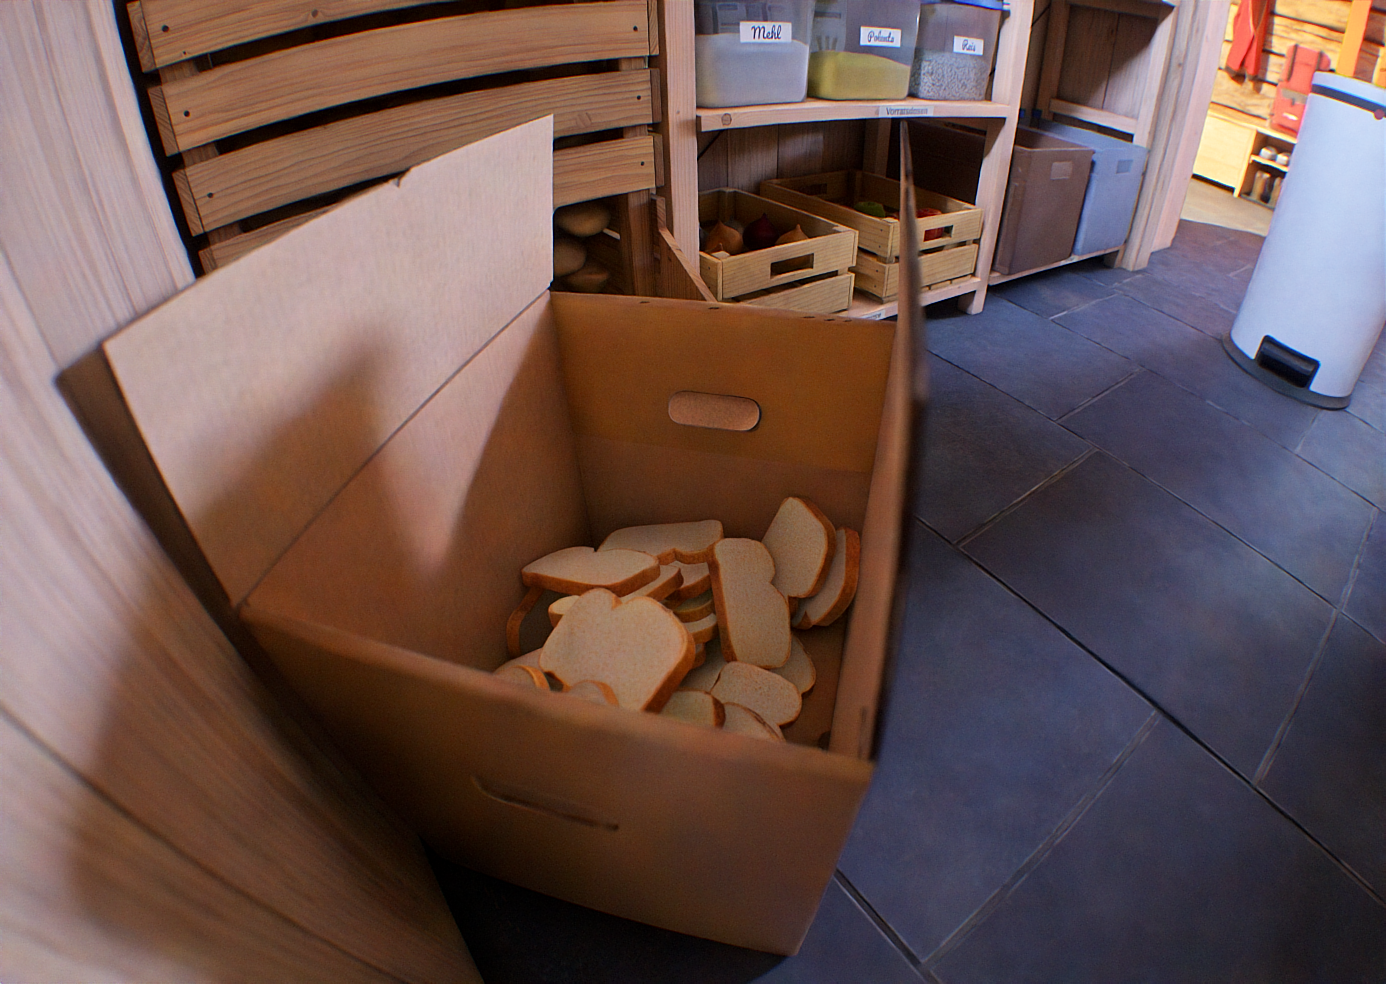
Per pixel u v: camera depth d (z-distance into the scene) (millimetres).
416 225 360
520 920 488
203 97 424
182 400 229
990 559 805
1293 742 573
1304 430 1062
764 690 579
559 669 479
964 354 1222
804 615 684
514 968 457
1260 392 1169
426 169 350
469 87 610
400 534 427
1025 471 942
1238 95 2912
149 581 221
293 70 461
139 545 223
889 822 556
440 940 401
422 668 275
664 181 800
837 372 569
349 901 278
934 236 1234
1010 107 1049
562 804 338
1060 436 1014
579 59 616
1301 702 611
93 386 218
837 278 1061
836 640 704
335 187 550
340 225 296
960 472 939
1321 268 1018
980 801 566
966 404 1082
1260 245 2165
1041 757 596
